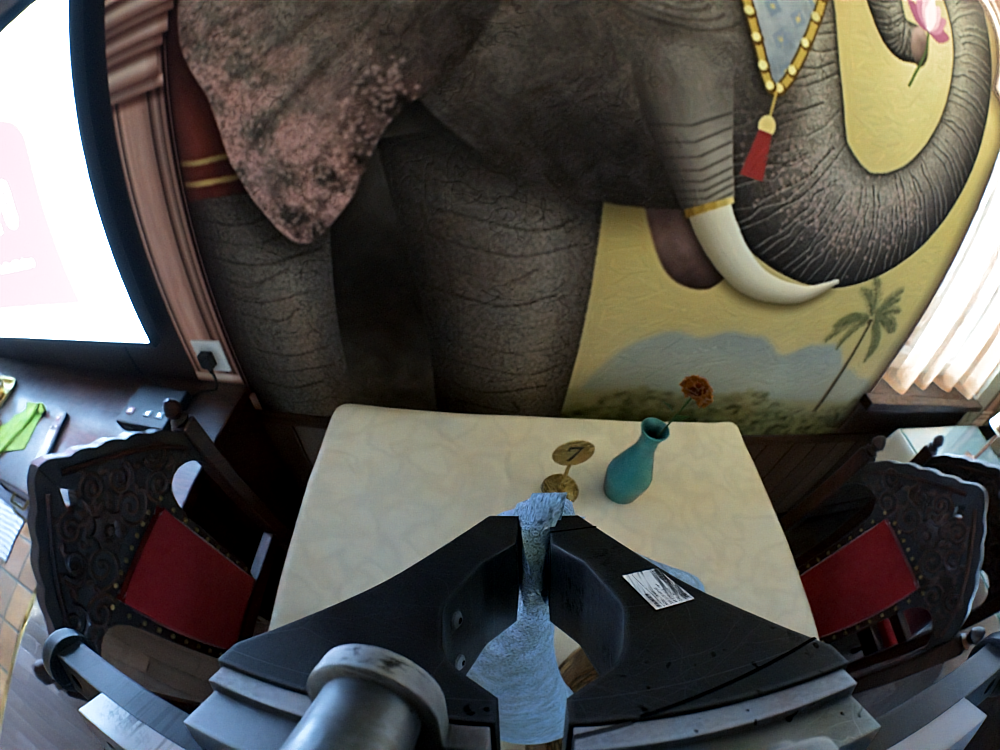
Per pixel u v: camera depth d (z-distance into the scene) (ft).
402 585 0.225
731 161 1.527
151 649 2.236
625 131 1.470
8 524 2.232
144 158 1.279
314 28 1.063
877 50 0.950
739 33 1.087
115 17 0.669
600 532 0.318
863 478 1.706
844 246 1.781
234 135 1.333
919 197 1.467
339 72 1.226
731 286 2.015
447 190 1.656
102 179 1.187
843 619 1.497
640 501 1.924
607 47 1.208
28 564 2.076
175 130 1.232
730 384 2.558
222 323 2.077
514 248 1.872
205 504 1.919
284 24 1.019
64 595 0.577
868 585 1.417
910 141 1.244
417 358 2.334
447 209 1.720
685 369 2.448
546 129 1.473
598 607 0.235
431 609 0.200
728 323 2.195
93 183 1.132
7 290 1.364
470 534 0.320
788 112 1.312
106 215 1.299
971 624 1.032
